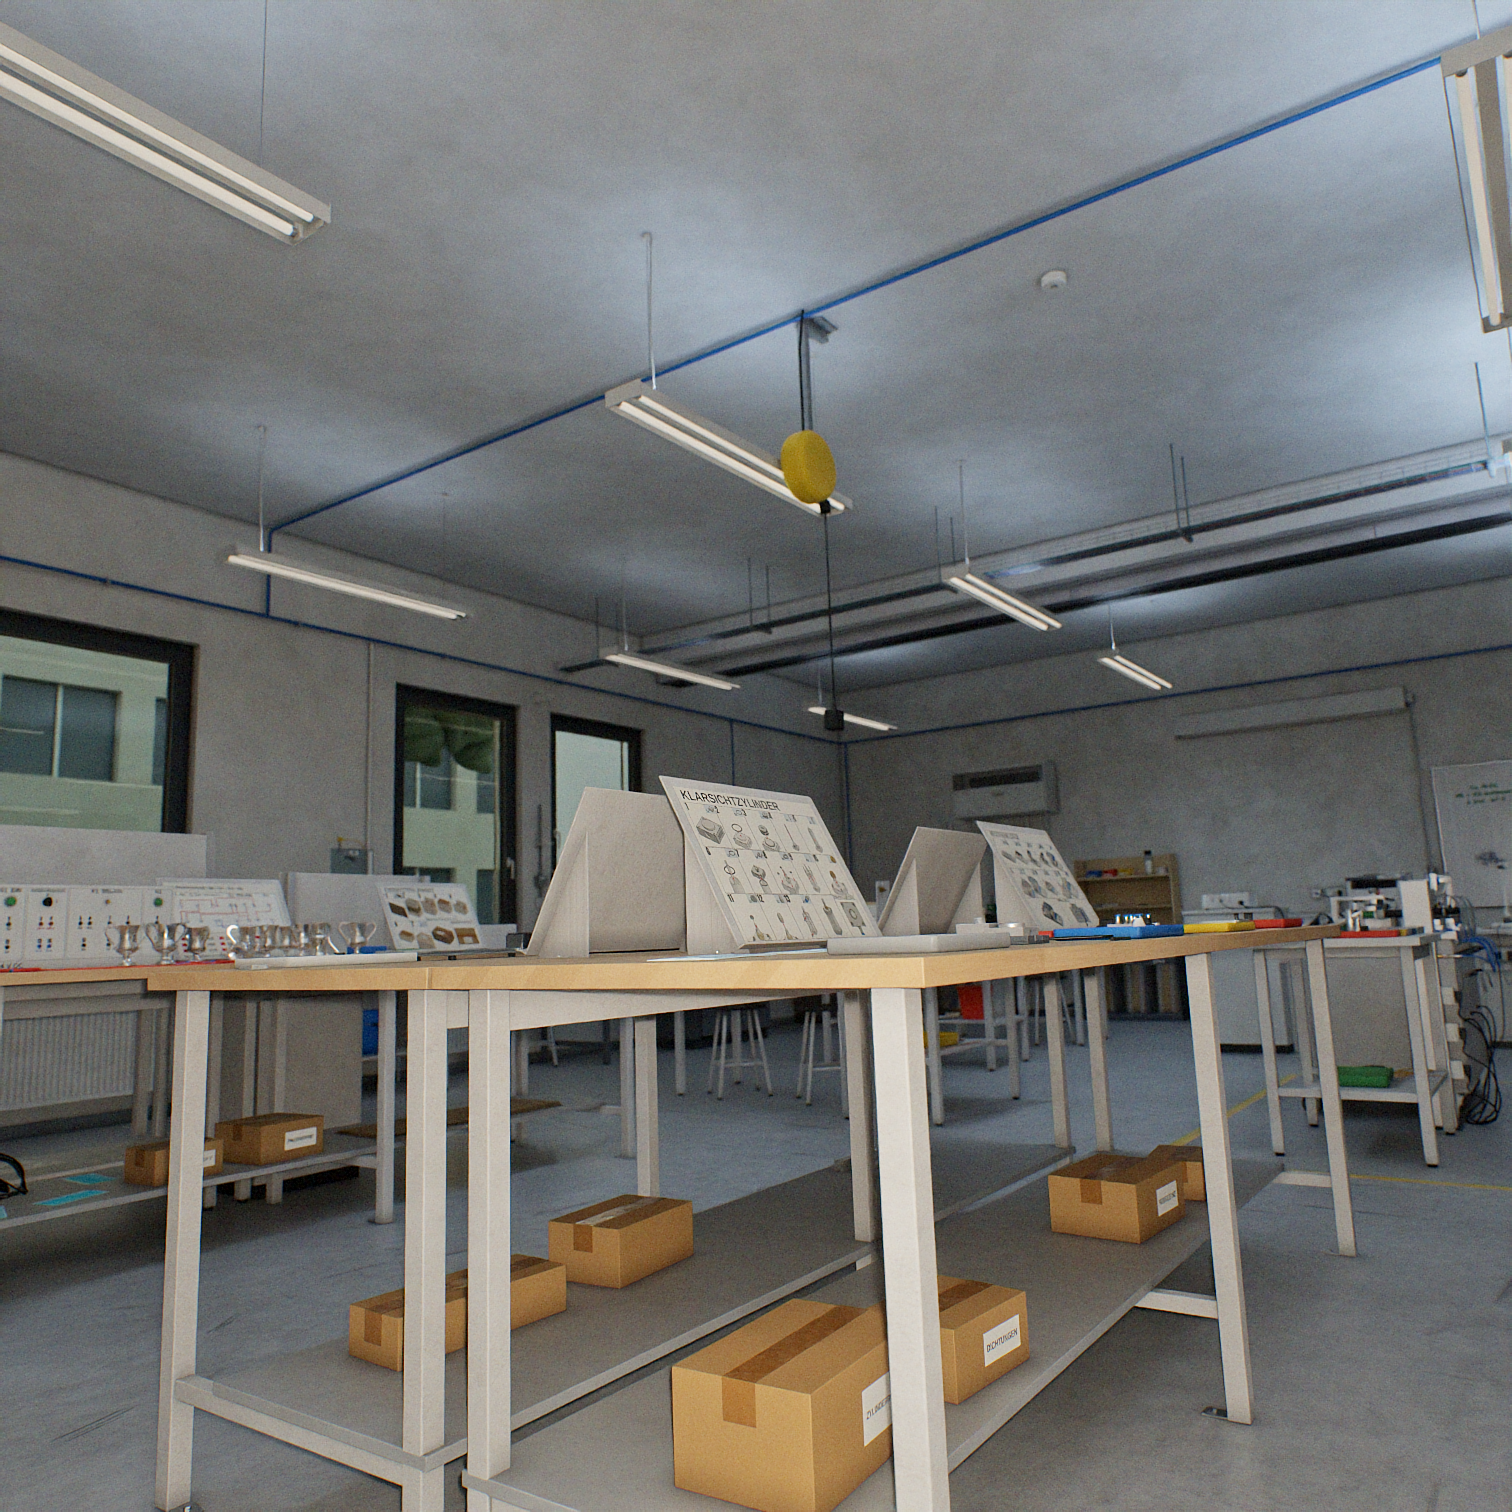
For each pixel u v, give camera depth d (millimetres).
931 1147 3541
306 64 3539
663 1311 2072
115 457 6266
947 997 11891
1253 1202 3608
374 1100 6791
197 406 5718
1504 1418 2015
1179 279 4897
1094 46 3579
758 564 8459
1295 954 4341
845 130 3915
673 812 2192
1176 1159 2795
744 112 3812
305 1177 4340
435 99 3704
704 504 7249
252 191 3029
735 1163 4521
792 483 4872
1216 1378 2235
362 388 5594
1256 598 9828
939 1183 3035
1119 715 11157
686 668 8551
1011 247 4623
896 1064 1177
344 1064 4532
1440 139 4068
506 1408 1482
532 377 5545
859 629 9183
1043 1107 5641
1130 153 4083
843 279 4807
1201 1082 2130
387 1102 3794
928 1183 1176
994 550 8333
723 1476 1371
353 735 7729
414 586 8303
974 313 5110
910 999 1191
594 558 8197
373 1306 1901
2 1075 5668
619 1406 1656
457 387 5618
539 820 9041
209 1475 1973
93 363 5269
